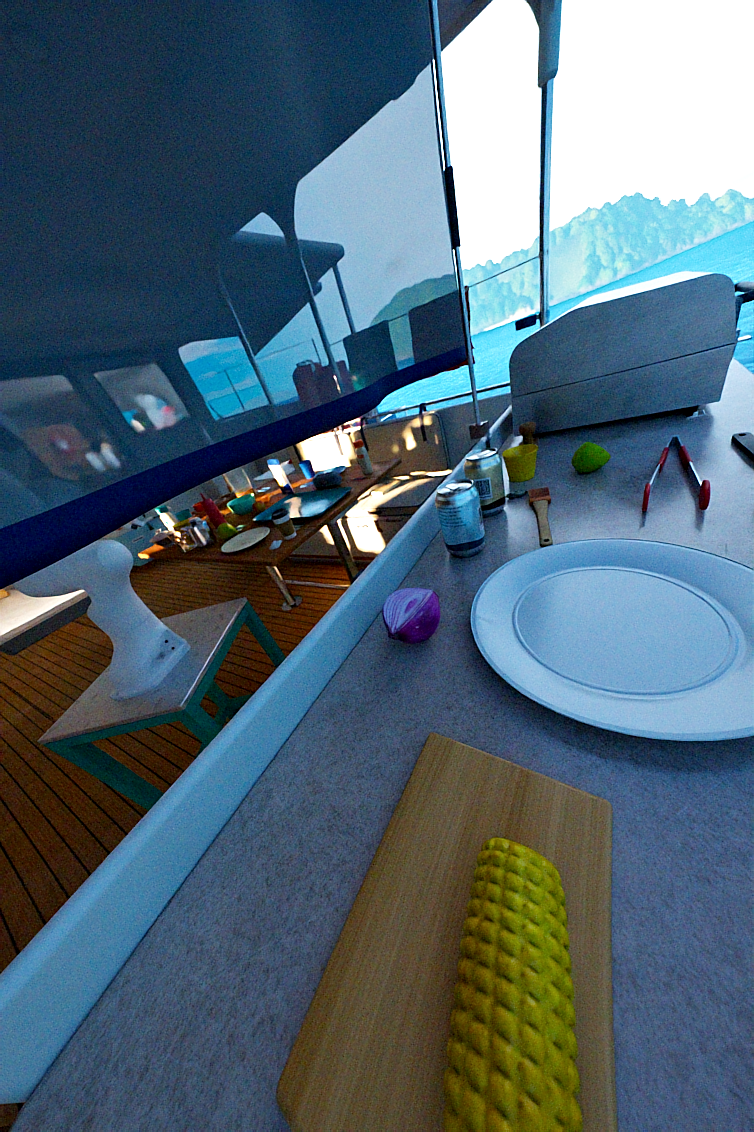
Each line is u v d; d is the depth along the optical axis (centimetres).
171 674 95.4
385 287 55.4
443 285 62.5
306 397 38.0
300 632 201.4
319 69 43.1
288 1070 18.1
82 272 25.8
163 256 28.7
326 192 41.0
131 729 87.8
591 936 18.6
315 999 19.5
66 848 131.7
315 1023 18.9
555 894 17.5
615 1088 15.8
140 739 166.0
